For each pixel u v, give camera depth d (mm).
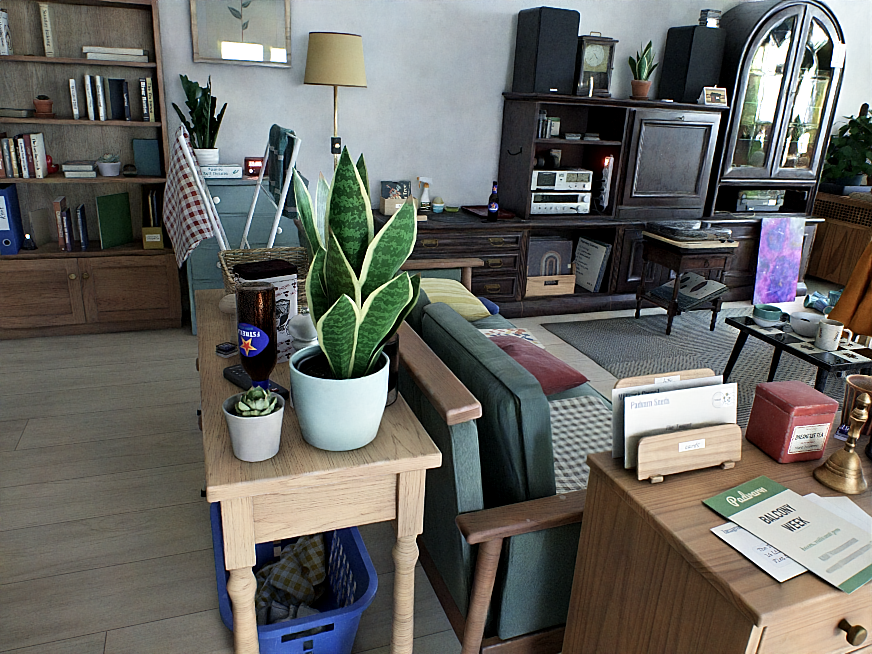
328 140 3723
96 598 1660
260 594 1625
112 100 3148
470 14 3765
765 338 2690
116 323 3383
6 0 2969
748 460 1050
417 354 1266
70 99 3192
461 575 1234
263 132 3584
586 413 1824
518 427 1170
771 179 4447
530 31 3659
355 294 876
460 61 3837
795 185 4551
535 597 1225
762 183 4427
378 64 3678
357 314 892
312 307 939
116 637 1548
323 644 1370
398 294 894
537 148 4181
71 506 2009
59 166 3273
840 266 4950
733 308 4390
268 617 1554
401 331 1378
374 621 1644
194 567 1790
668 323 3782
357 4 3532
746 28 4040
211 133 3372
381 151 3853
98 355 3102
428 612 1683
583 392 2028
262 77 3488
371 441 1034
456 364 1377
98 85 2996
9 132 3148
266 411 934
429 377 1171
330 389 943
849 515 912
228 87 3446
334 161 3528
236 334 1366
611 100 3755
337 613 1323
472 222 3701
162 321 3463
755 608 736
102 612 1618
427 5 3663
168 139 3334
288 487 935
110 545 1853
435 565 1431
